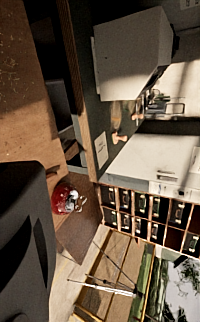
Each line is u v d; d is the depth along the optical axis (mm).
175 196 1818
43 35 883
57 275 1964
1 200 62
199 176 1563
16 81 258
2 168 114
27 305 54
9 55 242
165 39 532
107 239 3406
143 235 2635
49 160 350
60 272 2016
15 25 244
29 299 55
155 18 420
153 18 422
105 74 554
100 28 490
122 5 578
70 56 460
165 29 503
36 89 295
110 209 2648
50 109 333
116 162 1965
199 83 1579
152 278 39444
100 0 515
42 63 1111
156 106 1117
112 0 527
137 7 616
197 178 1583
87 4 463
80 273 2552
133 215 2365
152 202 2057
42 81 305
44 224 93
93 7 493
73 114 592
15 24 244
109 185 2365
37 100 300
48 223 102
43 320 67
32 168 98
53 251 111
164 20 462
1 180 80
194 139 1412
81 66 476
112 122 759
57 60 1236
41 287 68
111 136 771
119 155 1889
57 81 1026
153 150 1651
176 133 1498
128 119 996
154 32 435
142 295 2065
